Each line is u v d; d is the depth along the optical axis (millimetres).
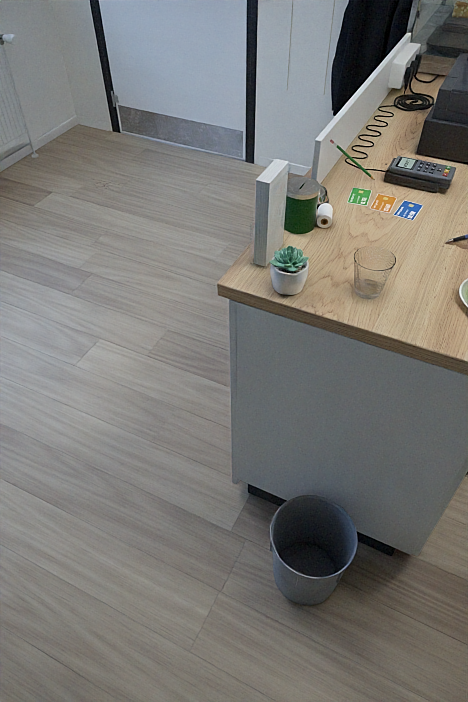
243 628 1556
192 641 1534
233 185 3312
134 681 1467
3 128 3260
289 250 1130
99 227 3004
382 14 2546
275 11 2838
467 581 1644
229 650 1517
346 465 1444
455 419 1147
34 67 3446
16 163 3531
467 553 1703
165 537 1748
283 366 1289
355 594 1619
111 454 1969
